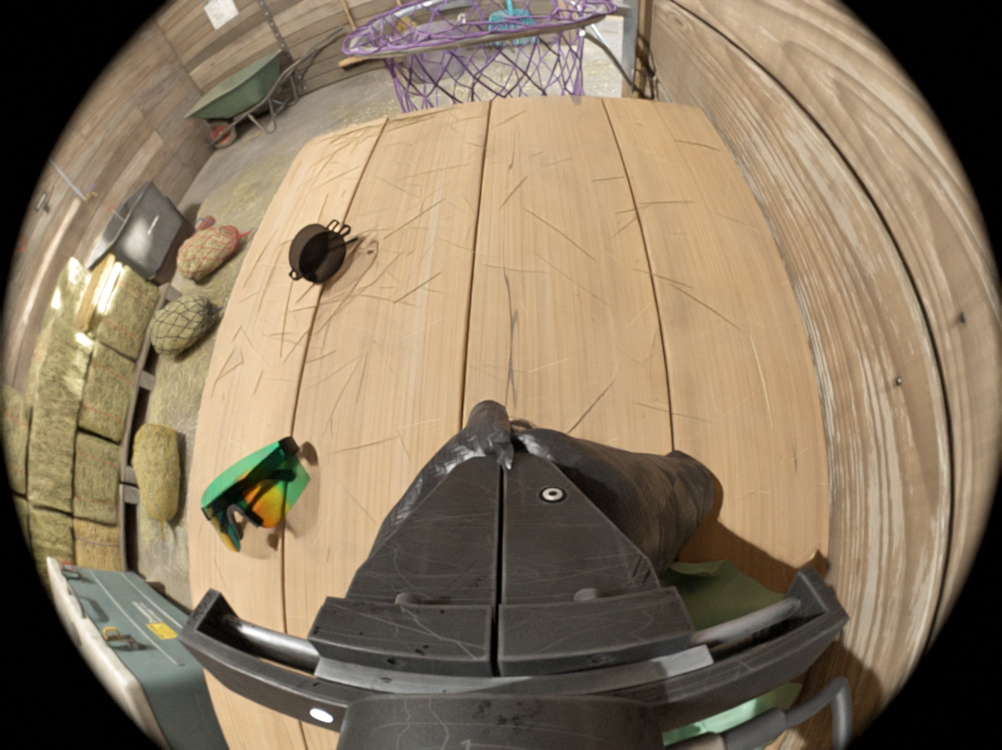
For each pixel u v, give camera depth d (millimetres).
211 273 1613
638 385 246
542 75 1837
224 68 1694
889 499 126
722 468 219
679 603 54
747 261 268
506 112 373
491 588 71
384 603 60
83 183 913
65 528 596
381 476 247
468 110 385
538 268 286
